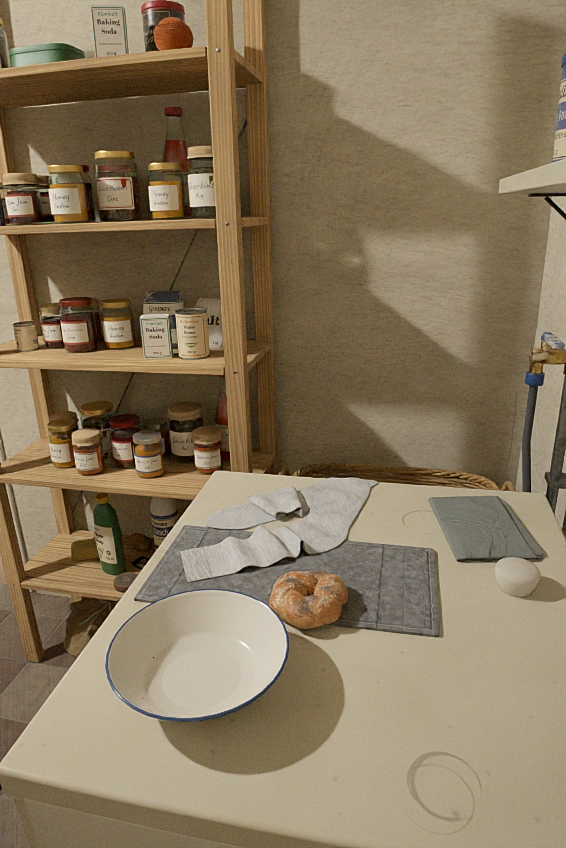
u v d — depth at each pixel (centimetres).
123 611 65.0
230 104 105.0
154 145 141.2
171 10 111.9
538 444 130.2
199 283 151.4
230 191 110.6
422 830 40.7
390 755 46.7
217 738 48.7
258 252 140.2
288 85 130.2
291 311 148.9
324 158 134.2
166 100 136.9
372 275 141.4
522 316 137.4
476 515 81.5
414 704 51.7
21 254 153.7
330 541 76.7
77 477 147.0
